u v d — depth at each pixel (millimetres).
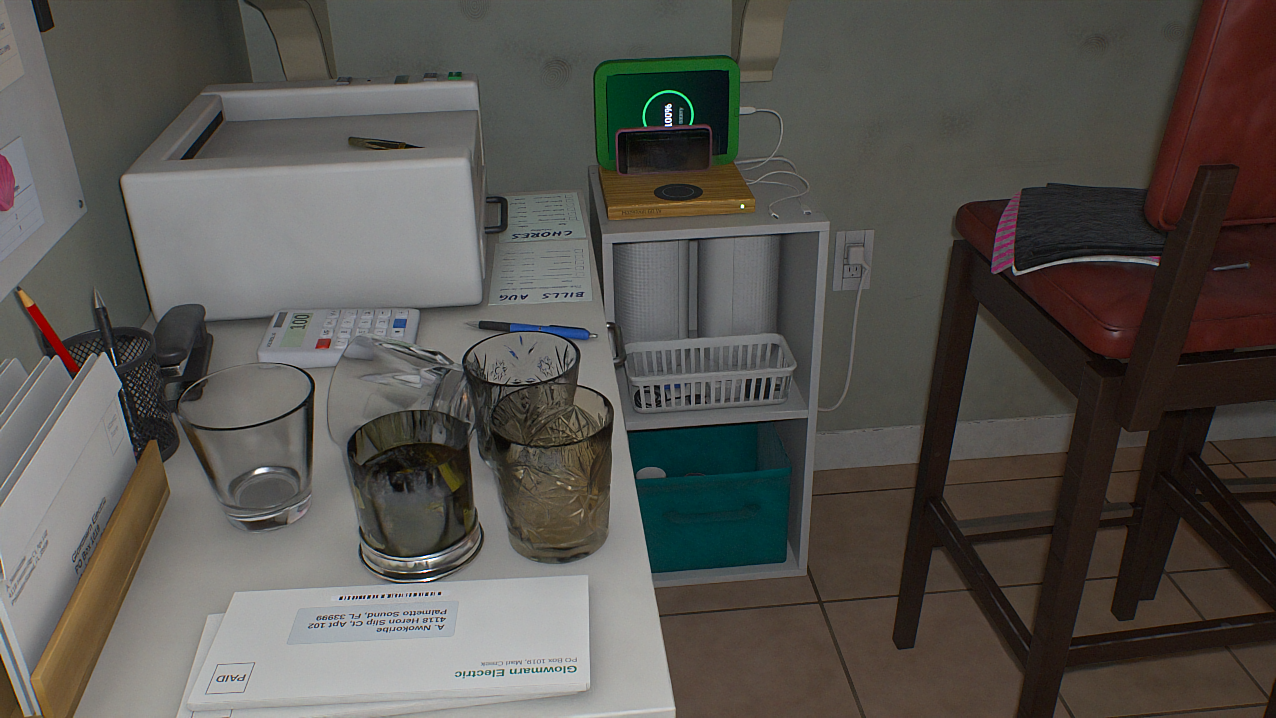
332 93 1342
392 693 667
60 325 1002
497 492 870
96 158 1110
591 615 742
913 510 1653
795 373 1845
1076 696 1672
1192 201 991
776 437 1944
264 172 1071
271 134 1292
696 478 1830
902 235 2005
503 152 1858
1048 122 1932
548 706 671
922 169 1949
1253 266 1205
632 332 1862
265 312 1138
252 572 789
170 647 723
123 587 765
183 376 1031
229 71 1627
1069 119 1934
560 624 720
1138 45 1884
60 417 705
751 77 1808
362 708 664
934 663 1739
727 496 1852
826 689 1695
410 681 676
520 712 667
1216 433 2273
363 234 1110
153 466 843
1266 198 1008
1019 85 1896
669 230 1601
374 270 1129
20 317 926
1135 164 1987
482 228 1212
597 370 1042
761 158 1844
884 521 2066
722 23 1796
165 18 1352
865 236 1993
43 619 670
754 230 1614
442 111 1364
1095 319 1125
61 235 998
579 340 1098
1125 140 1963
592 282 1220
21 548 637
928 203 1981
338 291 1135
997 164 1959
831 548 1998
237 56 1677
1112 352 1113
